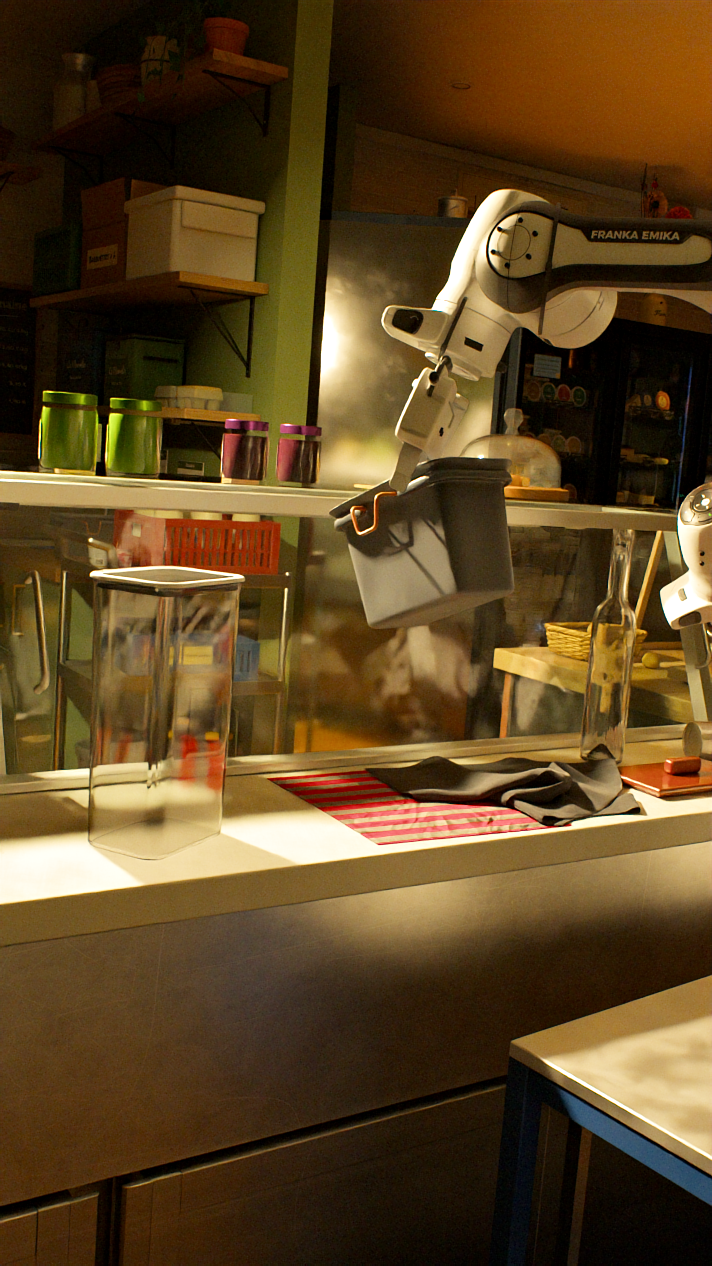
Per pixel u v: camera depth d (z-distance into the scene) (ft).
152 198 12.418
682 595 5.572
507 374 12.857
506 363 12.793
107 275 13.654
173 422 12.855
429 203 20.582
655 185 20.806
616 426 20.027
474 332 4.201
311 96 12.120
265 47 12.450
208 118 13.544
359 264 12.748
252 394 12.769
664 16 13.975
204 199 12.117
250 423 5.639
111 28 15.839
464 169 20.800
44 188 17.236
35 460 17.748
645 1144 3.672
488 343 4.224
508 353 12.829
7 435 17.418
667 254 3.644
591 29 14.582
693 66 15.595
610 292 4.098
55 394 5.174
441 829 4.510
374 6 14.406
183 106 13.395
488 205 4.221
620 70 15.986
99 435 5.719
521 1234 4.154
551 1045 4.090
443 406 4.058
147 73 13.382
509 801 4.864
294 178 12.157
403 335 4.309
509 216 3.847
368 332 12.822
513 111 18.248
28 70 16.883
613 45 15.068
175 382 13.817
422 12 14.476
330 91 17.761
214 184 13.441
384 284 12.742
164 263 12.241
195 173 13.832
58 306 15.302
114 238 13.488
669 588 5.655
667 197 23.057
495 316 4.207
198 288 12.358
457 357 4.248
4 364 17.285
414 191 20.394
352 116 17.718
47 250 15.073
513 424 12.835
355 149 19.702
